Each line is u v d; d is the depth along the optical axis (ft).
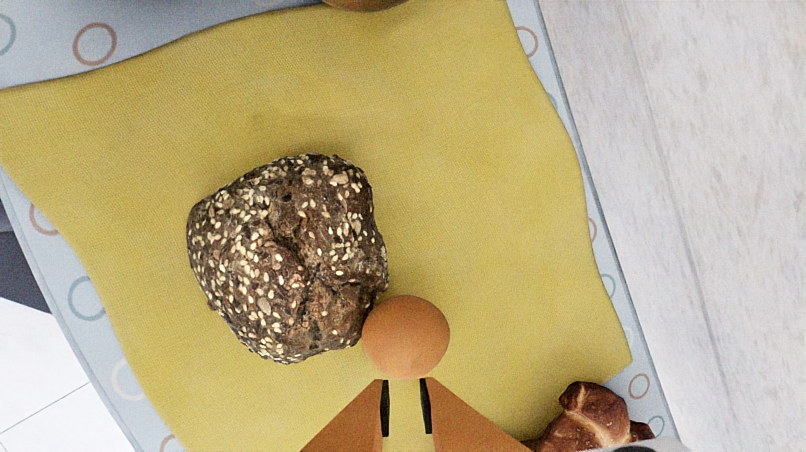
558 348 1.187
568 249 1.189
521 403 1.120
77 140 0.464
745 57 0.907
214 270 0.584
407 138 0.900
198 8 0.585
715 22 0.917
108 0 0.465
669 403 1.743
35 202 0.415
